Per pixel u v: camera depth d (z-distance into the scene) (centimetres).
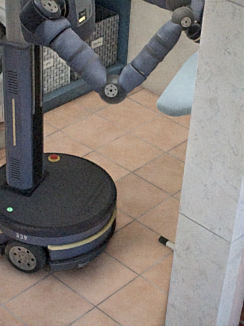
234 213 235.5
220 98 220.8
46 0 245.2
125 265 321.2
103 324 294.0
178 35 241.1
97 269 318.3
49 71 404.1
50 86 409.8
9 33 276.4
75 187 319.1
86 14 268.3
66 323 293.3
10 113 294.0
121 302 303.9
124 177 370.9
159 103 258.0
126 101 428.2
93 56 245.5
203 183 239.5
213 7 209.5
